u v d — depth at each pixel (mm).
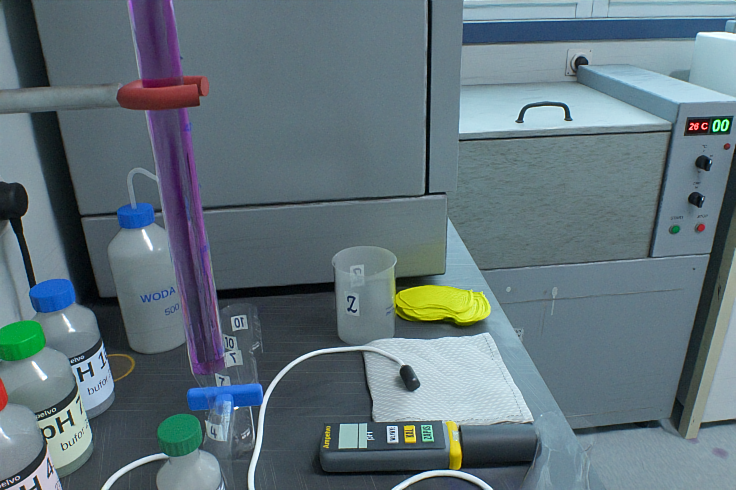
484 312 724
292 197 738
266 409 595
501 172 1392
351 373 644
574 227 1471
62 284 556
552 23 1863
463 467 519
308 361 666
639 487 1610
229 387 274
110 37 641
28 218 671
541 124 1391
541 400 596
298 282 788
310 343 698
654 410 1756
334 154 721
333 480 510
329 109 698
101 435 564
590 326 1602
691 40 1940
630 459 1704
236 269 771
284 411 591
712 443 1747
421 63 686
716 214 1498
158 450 546
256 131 700
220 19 645
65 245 768
